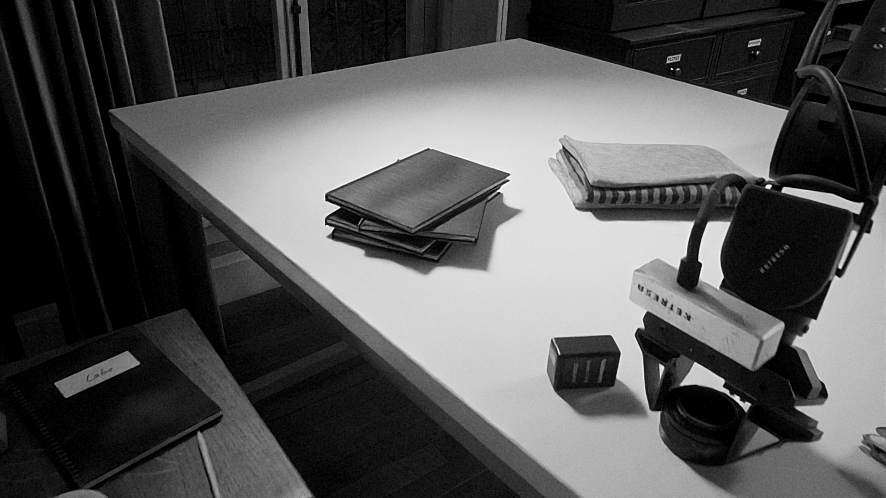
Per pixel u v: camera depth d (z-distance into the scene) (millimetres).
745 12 2599
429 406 611
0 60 1326
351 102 1202
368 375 1912
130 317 1826
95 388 746
